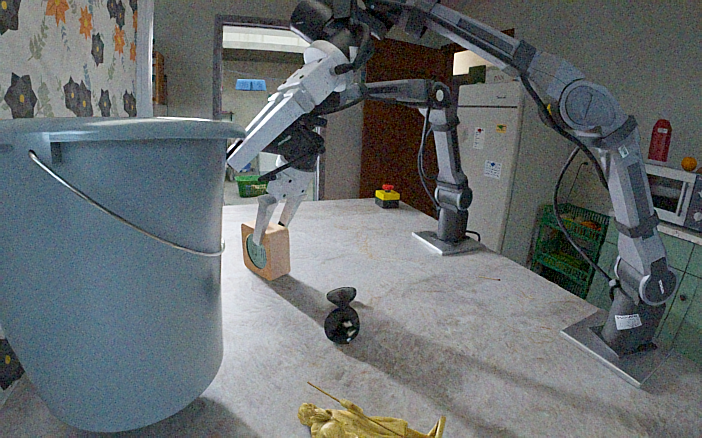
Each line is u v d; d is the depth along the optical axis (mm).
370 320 488
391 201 1140
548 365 385
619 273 414
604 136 316
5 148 121
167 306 214
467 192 777
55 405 177
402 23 346
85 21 450
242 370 357
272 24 2535
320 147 487
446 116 667
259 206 524
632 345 379
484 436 282
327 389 343
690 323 1022
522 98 1688
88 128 134
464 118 2137
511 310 525
